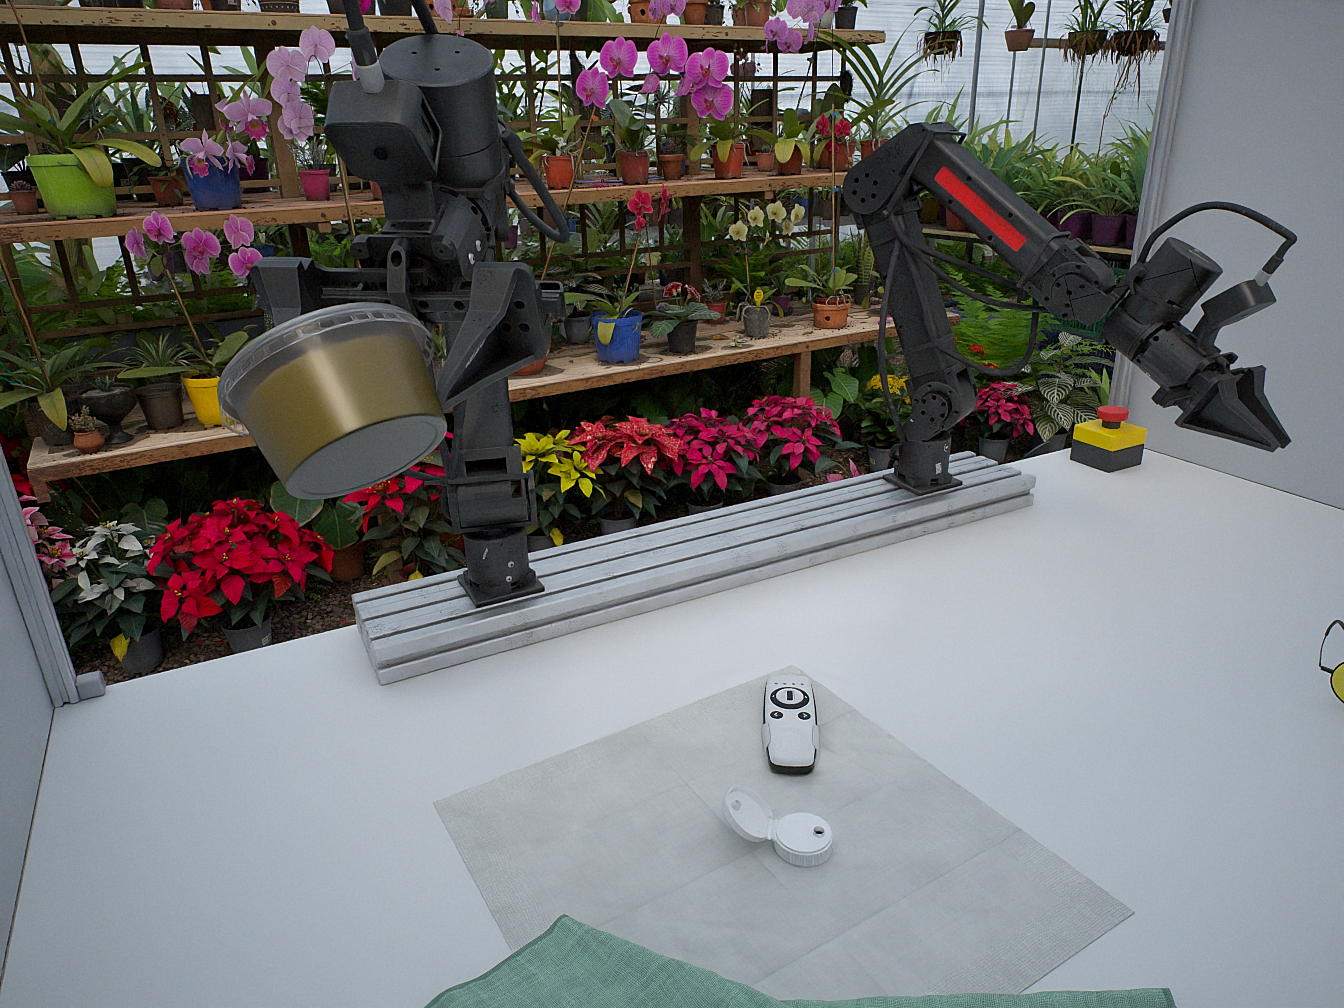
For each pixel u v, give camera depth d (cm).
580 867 61.5
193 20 270.4
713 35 353.1
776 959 54.3
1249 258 117.0
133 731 77.4
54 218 253.6
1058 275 94.7
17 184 270.8
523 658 86.4
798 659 84.9
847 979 52.9
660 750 72.9
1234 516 112.0
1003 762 70.5
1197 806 65.4
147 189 299.6
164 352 283.7
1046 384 373.8
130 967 55.2
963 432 400.5
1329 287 109.4
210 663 87.2
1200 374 85.6
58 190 246.2
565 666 84.9
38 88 373.5
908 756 71.3
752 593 97.1
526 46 343.8
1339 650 83.7
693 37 349.4
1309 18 105.7
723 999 50.1
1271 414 86.7
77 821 67.3
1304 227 110.5
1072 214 443.2
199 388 259.5
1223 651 84.1
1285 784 67.2
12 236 241.3
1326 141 106.6
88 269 401.8
